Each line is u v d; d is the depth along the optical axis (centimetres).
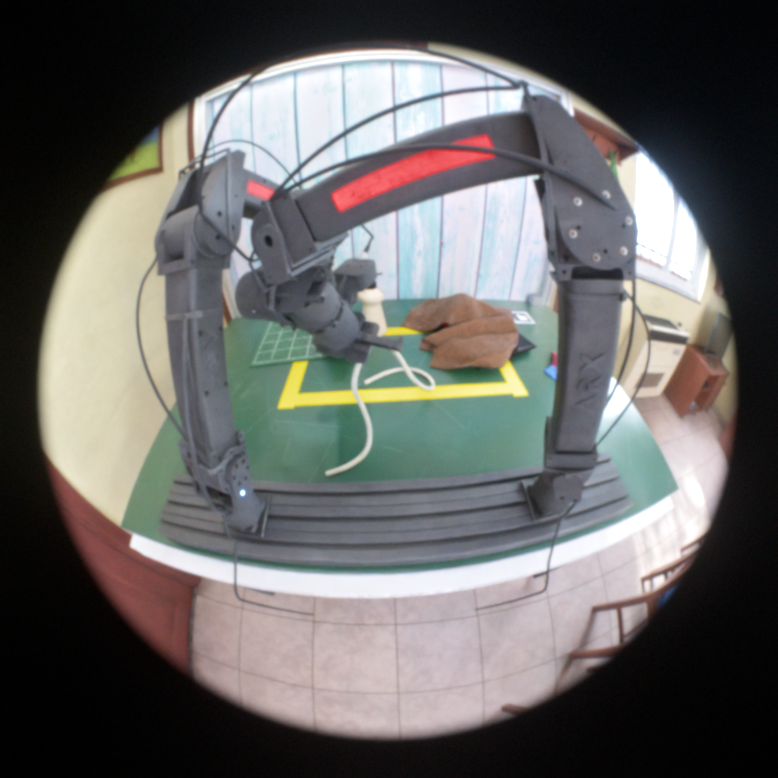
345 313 30.9
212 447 25.4
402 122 53.4
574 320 16.9
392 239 79.8
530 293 92.2
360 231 77.6
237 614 79.9
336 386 61.5
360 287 33.9
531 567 31.6
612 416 51.3
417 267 86.7
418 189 15.2
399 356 49.8
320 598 90.5
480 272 87.8
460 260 85.0
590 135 58.3
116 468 58.9
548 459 26.1
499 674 59.8
